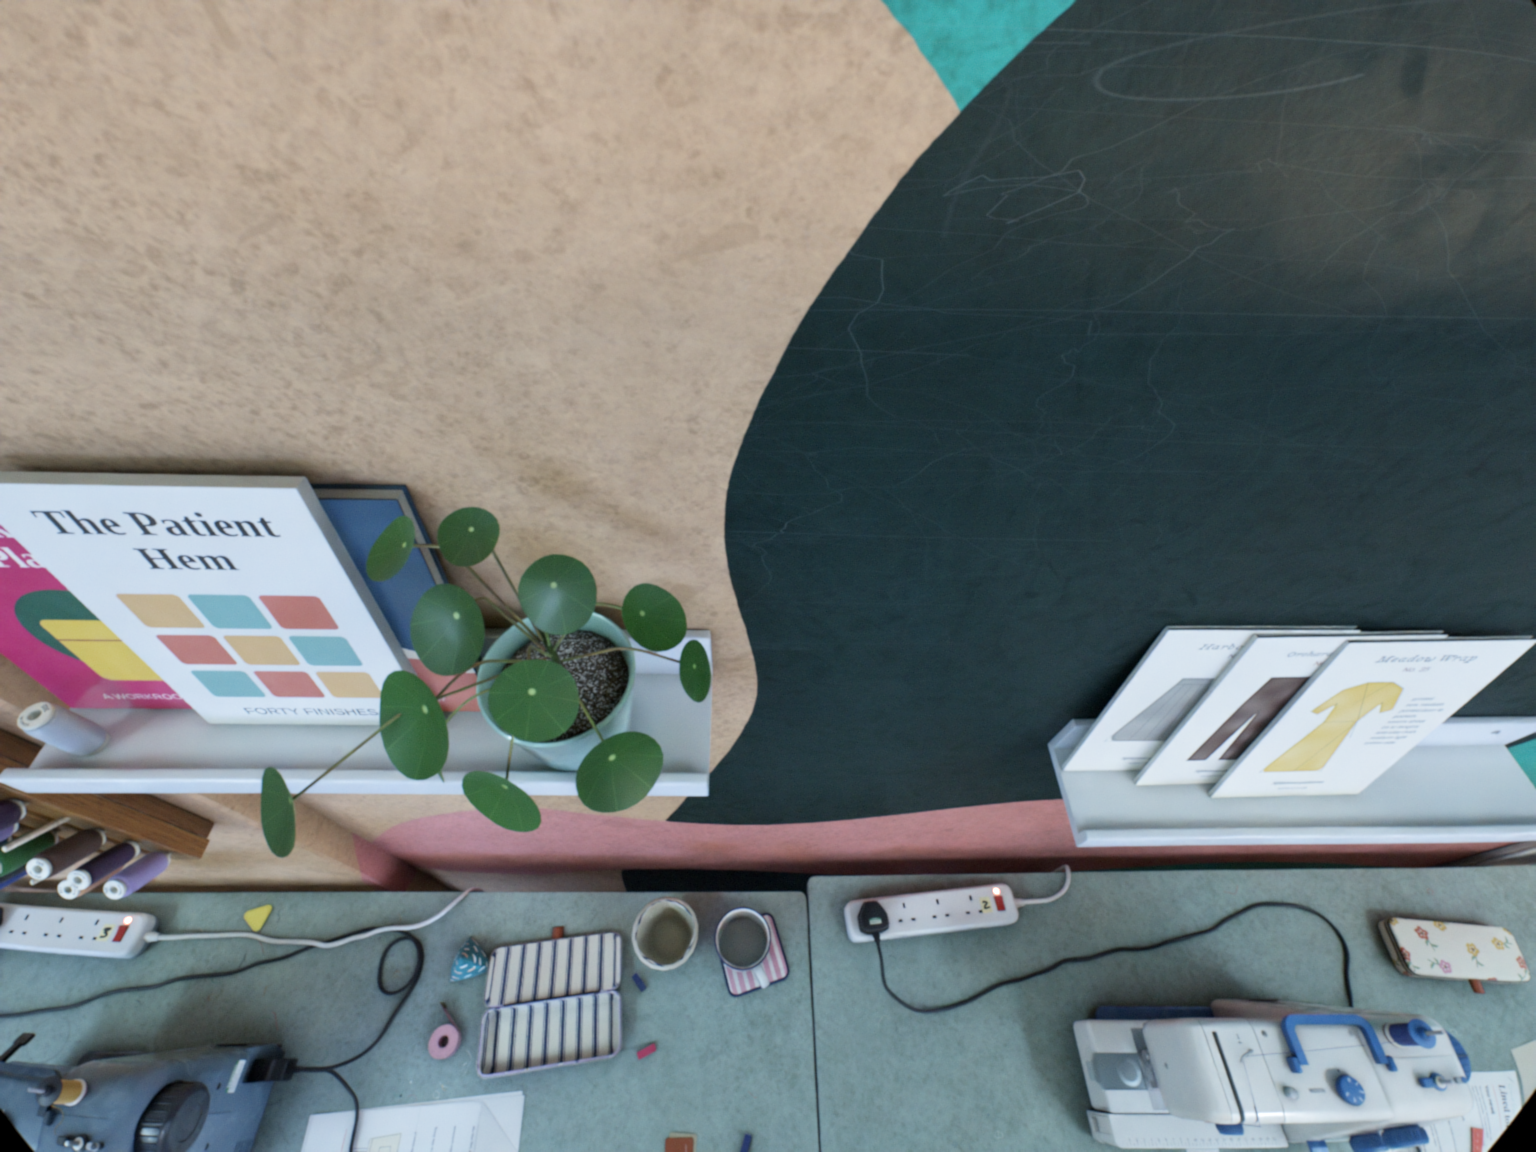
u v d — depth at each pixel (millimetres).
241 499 381
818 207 279
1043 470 407
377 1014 996
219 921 1066
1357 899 1139
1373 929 1111
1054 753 749
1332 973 1068
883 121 253
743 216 282
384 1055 966
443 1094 940
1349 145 262
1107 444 390
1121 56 238
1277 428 382
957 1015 1018
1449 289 313
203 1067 805
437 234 286
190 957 1034
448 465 397
